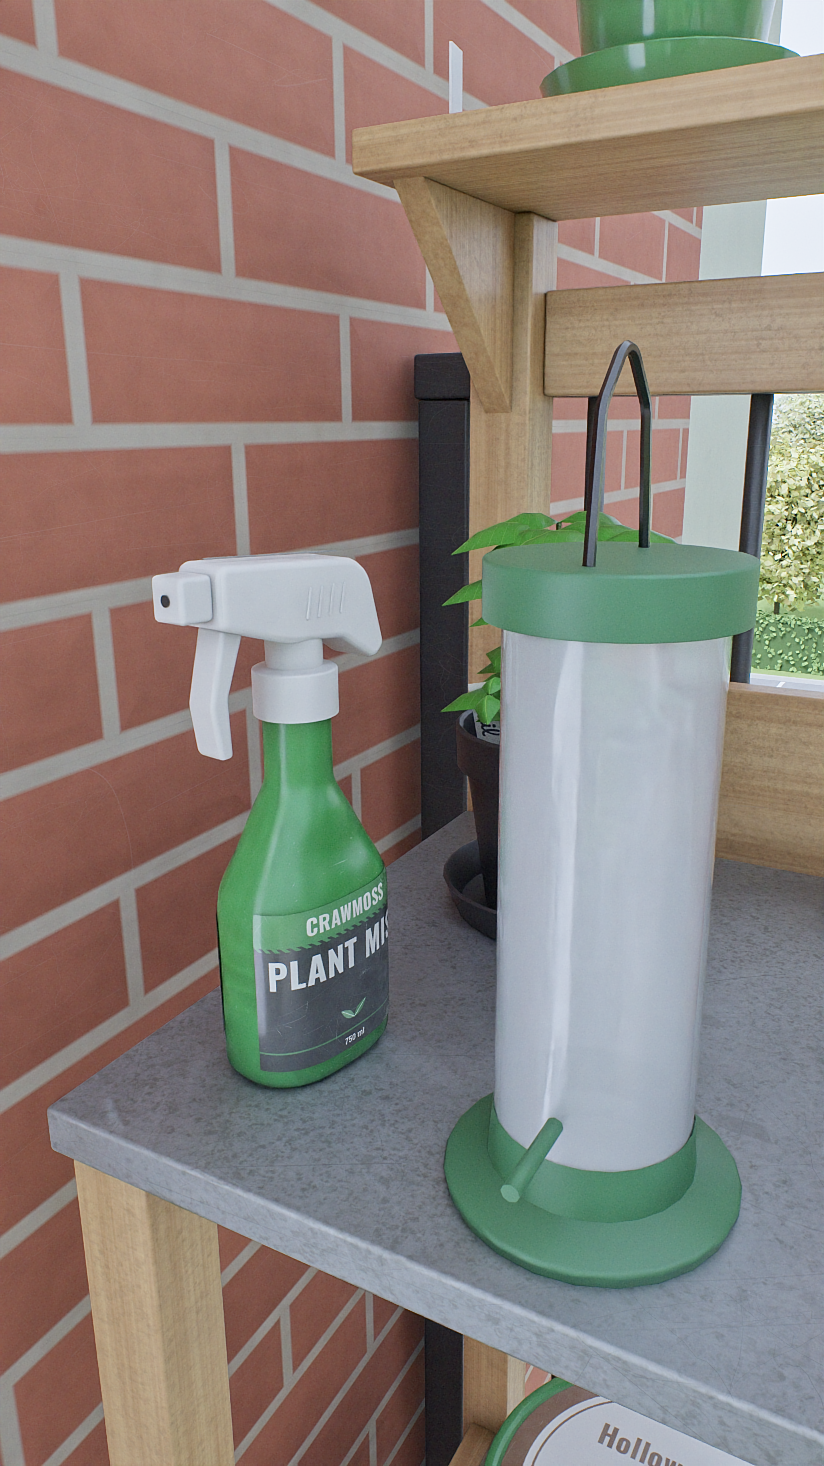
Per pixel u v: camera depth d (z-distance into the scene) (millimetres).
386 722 765
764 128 428
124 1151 389
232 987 411
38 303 451
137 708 537
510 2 786
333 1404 836
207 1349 458
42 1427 545
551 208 587
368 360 682
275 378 600
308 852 399
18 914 486
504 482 643
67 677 493
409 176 508
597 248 1003
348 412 669
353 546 695
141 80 485
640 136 439
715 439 1490
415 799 822
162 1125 397
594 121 444
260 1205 359
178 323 526
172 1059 438
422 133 481
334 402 654
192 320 535
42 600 474
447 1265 330
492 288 586
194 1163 376
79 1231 550
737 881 602
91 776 515
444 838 667
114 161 477
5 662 461
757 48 446
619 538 501
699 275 1314
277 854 396
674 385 599
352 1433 874
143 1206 409
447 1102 409
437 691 775
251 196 561
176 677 560
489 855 543
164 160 504
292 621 379
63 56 446
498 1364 835
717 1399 286
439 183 521
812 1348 300
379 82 651
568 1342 307
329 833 406
